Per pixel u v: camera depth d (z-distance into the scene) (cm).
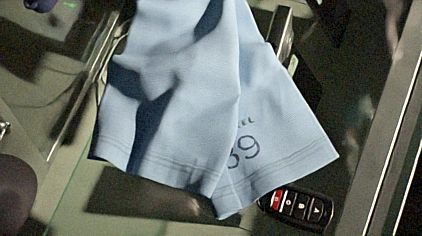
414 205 168.5
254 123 74.6
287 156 73.1
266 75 76.2
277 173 71.8
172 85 74.4
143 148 73.4
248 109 75.2
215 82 74.2
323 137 73.8
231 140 72.5
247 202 71.4
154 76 74.6
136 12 77.8
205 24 77.7
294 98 75.2
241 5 79.4
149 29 78.3
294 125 74.1
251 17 79.0
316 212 70.0
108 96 76.4
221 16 76.7
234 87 74.6
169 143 73.1
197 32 77.5
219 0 78.0
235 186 72.2
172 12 77.6
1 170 69.9
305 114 74.7
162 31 78.2
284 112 74.6
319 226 69.5
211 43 75.1
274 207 70.4
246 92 75.9
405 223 167.1
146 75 74.7
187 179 72.2
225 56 74.5
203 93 74.3
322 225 69.6
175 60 74.3
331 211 70.1
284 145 73.6
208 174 71.4
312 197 70.5
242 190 72.0
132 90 75.8
